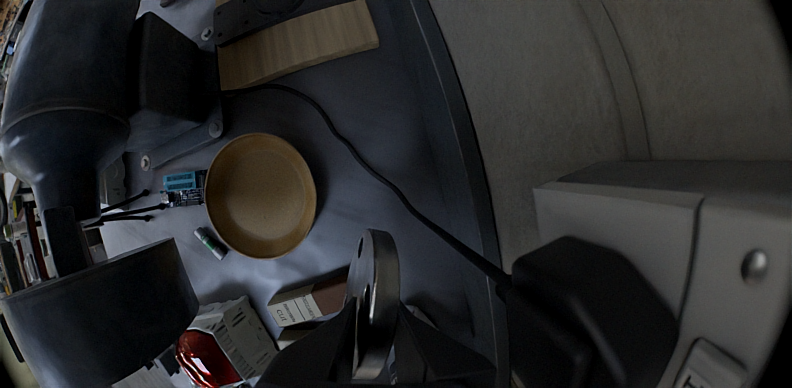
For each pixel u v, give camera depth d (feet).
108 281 0.221
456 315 0.970
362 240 0.566
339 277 0.899
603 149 0.248
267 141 0.843
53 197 0.197
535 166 0.422
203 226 0.886
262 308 0.918
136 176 0.848
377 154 0.918
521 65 0.368
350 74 0.897
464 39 0.530
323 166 0.908
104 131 0.318
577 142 0.296
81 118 0.238
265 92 0.880
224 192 0.870
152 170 0.855
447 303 0.964
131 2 0.342
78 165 0.269
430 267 0.951
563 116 0.311
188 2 0.818
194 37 0.790
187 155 0.867
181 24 0.824
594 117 0.249
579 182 0.210
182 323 0.363
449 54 0.644
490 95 0.511
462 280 0.953
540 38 0.296
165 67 0.568
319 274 0.926
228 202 0.876
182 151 0.816
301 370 0.179
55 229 0.175
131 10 0.357
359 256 0.552
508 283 0.256
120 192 0.800
